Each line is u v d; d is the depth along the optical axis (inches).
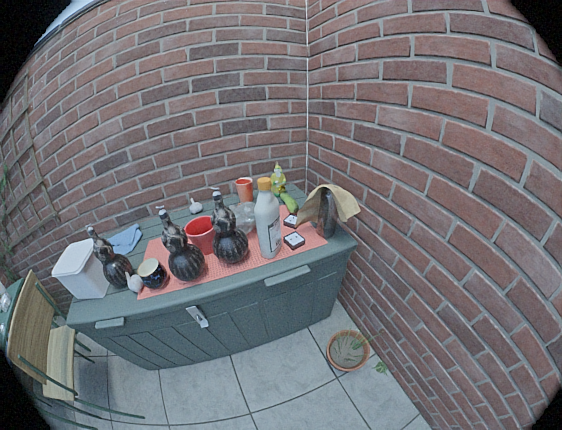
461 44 5.53
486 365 8.67
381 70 15.00
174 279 18.75
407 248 20.41
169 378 24.61
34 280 7.28
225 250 18.64
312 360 30.72
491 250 10.02
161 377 24.28
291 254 22.29
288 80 27.42
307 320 33.31
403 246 20.99
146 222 28.73
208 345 24.74
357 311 34.94
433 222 16.10
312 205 23.52
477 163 9.93
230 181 34.65
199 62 19.67
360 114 21.04
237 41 19.75
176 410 19.25
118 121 18.54
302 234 25.31
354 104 21.22
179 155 27.43
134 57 13.59
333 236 25.00
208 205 32.65
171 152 26.44
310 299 28.19
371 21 11.68
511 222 7.85
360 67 17.26
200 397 22.84
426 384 17.41
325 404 23.12
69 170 16.46
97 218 24.32
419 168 16.12
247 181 32.31
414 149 15.80
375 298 28.49
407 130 15.72
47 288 19.64
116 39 9.22
